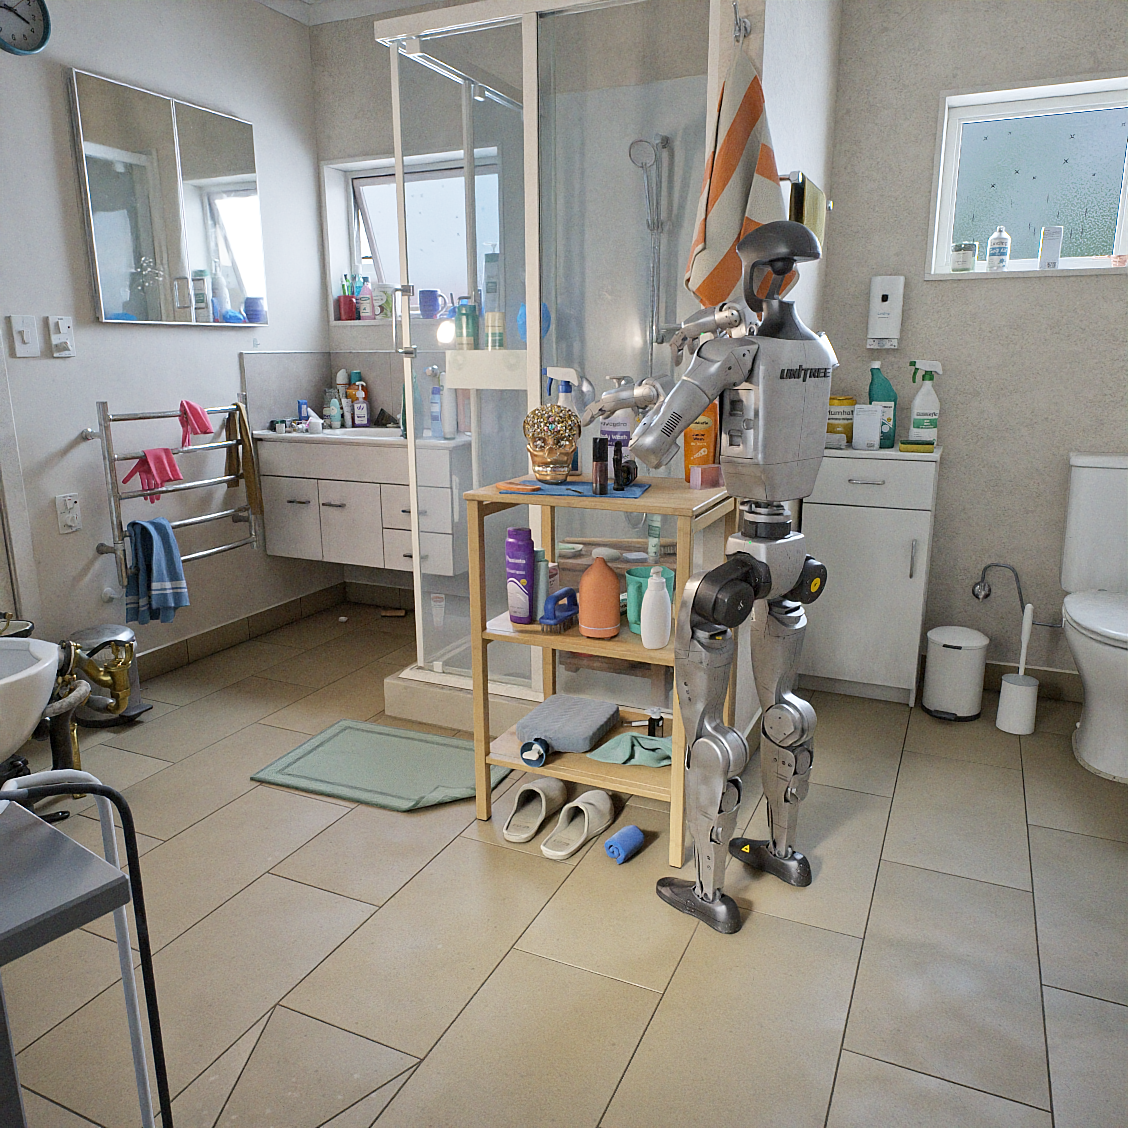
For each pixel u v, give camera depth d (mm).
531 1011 1525
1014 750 2503
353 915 1786
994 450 2791
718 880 1745
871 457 2679
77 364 2729
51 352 2650
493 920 1768
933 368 2713
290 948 1688
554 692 2431
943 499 2884
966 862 1960
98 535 2850
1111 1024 1490
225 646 3378
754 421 1535
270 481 3434
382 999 1554
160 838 2071
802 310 2584
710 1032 1476
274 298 3455
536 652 2543
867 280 2840
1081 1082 1372
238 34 3176
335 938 1716
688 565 1779
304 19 3451
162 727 2681
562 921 1764
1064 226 2717
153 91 2883
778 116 2093
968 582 2906
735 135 1911
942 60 2629
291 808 2204
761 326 1564
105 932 1737
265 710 2805
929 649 2729
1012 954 1662
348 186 3708
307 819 2152
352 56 3434
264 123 3325
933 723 2685
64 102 2615
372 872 1932
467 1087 1368
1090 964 1634
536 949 1682
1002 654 2909
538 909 1802
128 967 431
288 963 1647
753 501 1675
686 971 1621
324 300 3715
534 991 1572
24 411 2592
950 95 2629
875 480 2692
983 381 2763
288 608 3676
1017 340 2701
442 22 2259
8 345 2531
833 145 2796
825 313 2914
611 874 1921
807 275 2604
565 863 1963
